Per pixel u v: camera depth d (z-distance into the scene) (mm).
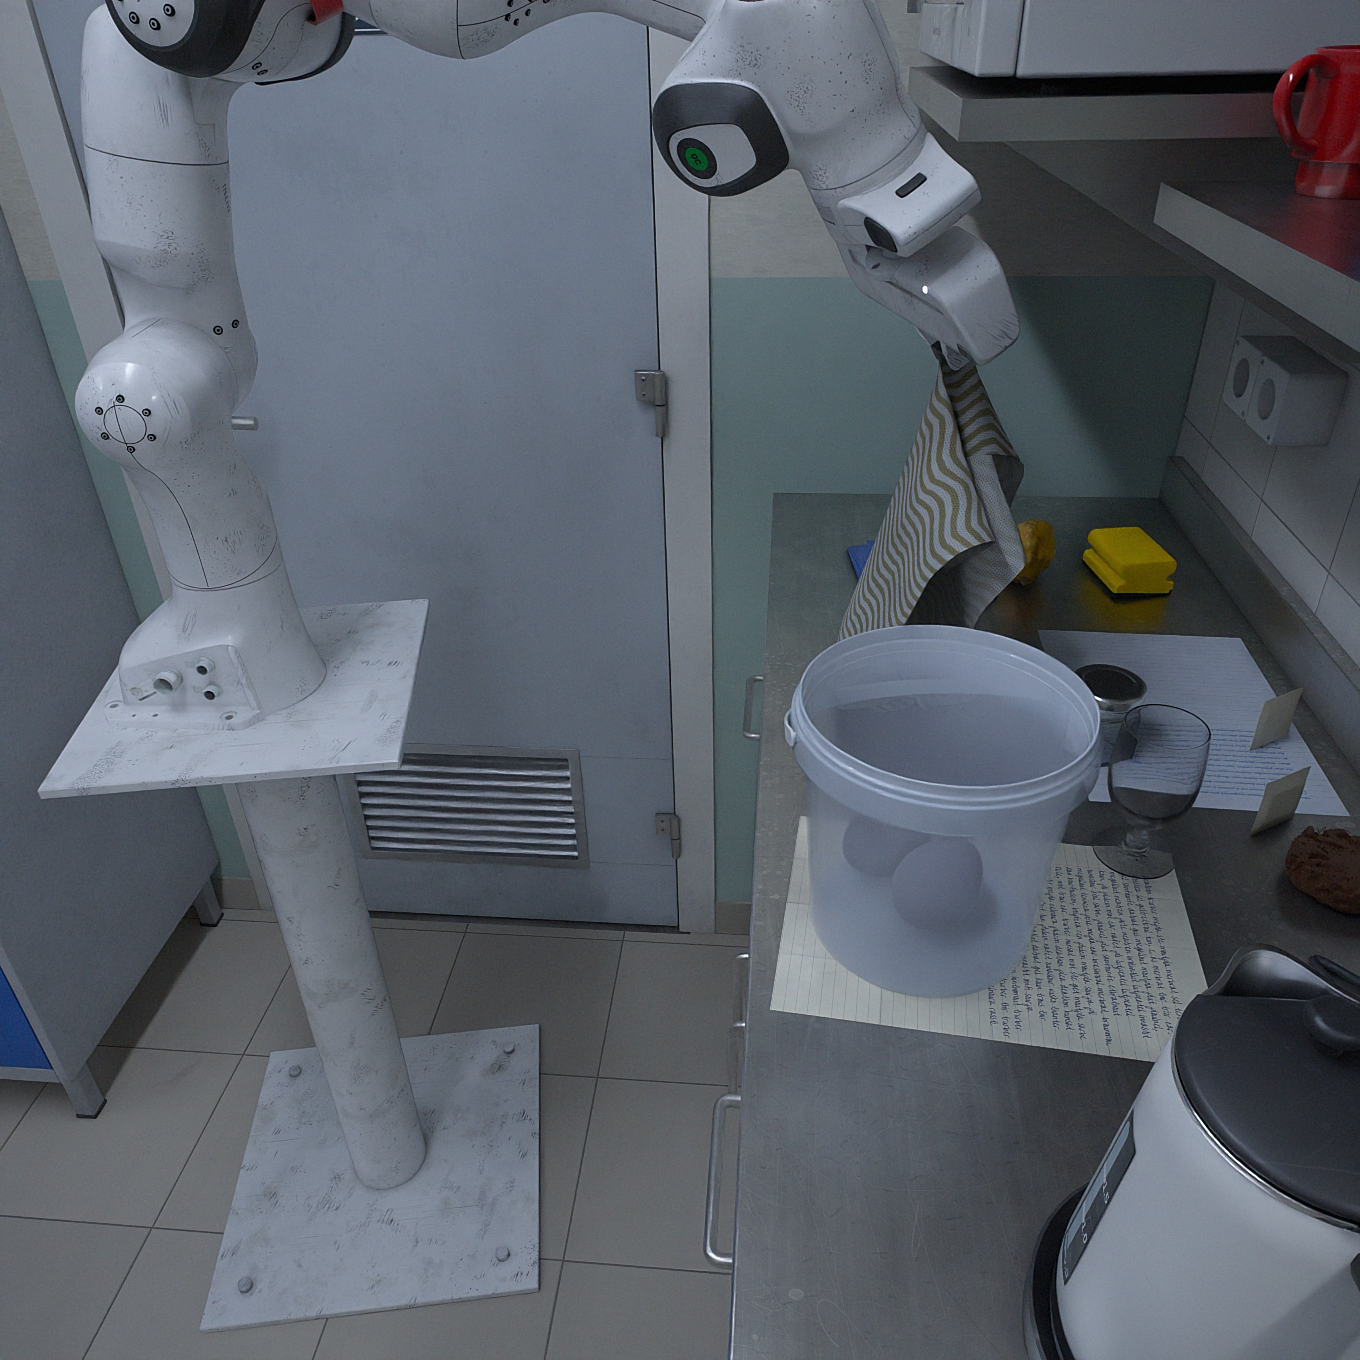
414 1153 1587
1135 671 1093
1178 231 805
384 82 1310
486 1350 1403
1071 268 1350
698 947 1993
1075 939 786
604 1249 1514
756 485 1543
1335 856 819
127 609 1732
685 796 1852
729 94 707
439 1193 1578
